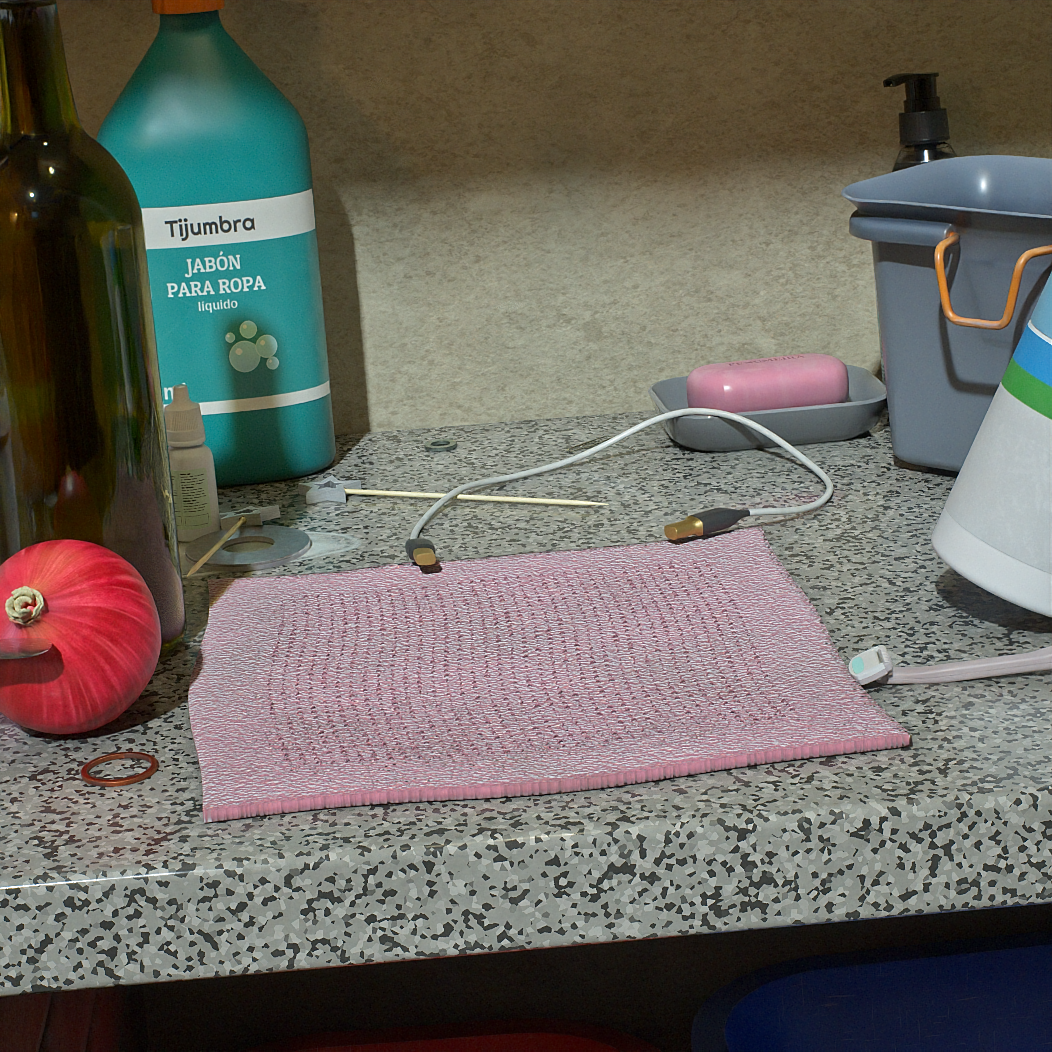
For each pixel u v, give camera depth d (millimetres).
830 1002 1334
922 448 1206
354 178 1322
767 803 850
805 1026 1332
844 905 852
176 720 959
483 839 837
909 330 1188
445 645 1011
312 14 1294
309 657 1007
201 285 1232
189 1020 1467
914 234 1151
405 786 870
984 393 1171
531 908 843
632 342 1361
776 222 1347
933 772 867
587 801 860
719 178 1337
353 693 965
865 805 844
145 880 829
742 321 1362
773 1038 1322
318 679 982
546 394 1366
